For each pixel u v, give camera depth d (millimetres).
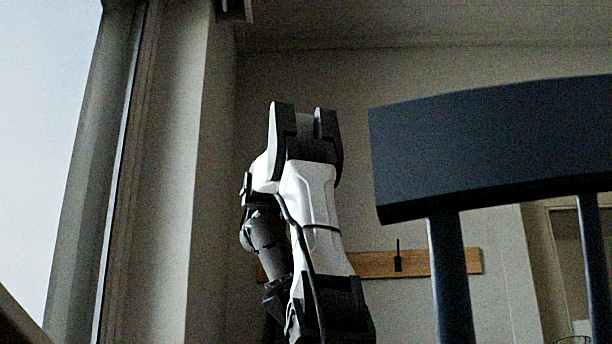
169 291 1708
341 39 2992
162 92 2059
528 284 2360
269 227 1168
